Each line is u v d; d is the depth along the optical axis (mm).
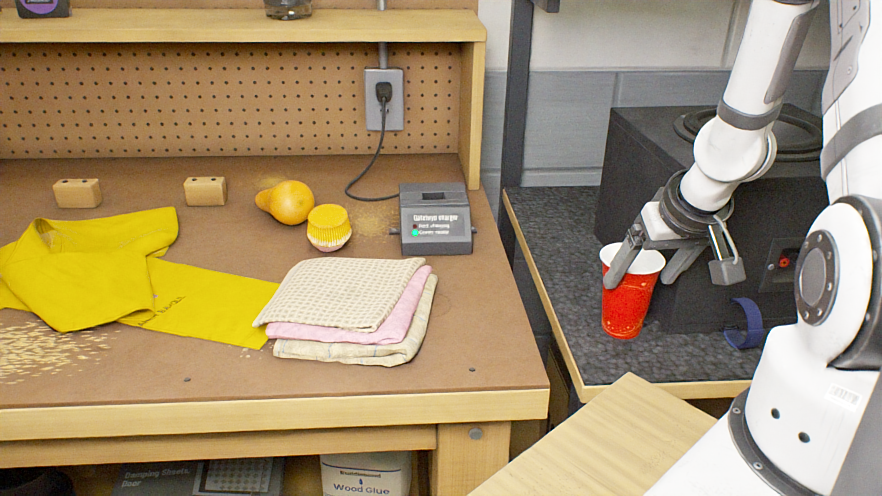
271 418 697
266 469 1347
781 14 510
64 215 1047
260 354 742
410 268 824
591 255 1079
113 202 1092
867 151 315
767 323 899
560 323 909
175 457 772
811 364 332
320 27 1013
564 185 1387
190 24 1021
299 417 699
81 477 1380
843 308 300
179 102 1228
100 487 1358
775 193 804
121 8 1147
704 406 1158
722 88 1313
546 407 717
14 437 684
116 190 1135
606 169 1075
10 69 1180
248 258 933
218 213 1061
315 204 1095
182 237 987
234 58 1199
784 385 337
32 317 800
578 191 1309
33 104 1211
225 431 701
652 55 1273
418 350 752
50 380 699
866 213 302
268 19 1068
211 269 905
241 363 727
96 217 1042
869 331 291
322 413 698
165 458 771
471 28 1021
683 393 814
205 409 685
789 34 520
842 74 339
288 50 1199
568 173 1375
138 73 1199
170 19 1057
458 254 948
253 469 1347
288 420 700
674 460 608
